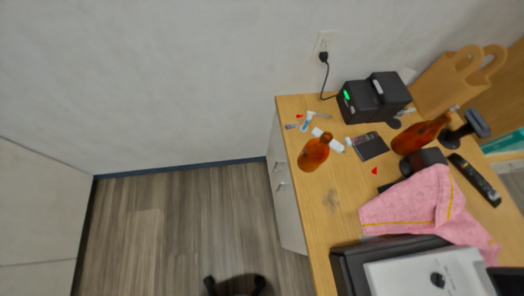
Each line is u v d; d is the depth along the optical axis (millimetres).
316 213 611
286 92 800
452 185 523
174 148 1113
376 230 590
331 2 492
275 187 1133
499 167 1095
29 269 831
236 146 1203
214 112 856
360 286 443
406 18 558
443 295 399
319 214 610
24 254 819
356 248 478
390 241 495
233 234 1268
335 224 599
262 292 1139
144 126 876
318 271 543
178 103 769
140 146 1036
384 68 744
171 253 1205
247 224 1298
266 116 943
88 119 774
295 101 796
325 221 602
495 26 617
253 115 920
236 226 1289
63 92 630
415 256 439
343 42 611
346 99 719
